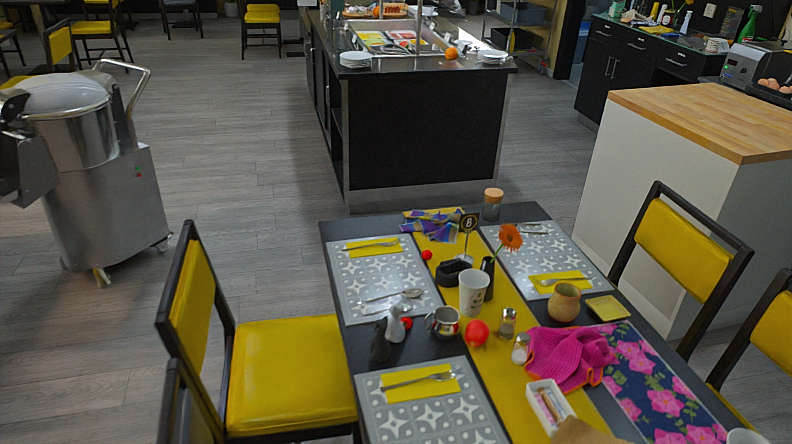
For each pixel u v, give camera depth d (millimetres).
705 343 2370
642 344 1301
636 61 3873
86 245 2448
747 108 2338
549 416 1079
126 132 2536
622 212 2516
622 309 1389
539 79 5840
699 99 2425
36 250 2799
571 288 1368
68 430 1882
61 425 1898
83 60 5330
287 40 6917
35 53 6043
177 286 1342
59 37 3609
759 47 2921
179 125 4348
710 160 2012
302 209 3257
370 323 1333
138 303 2469
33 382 2058
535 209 1858
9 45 6275
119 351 2210
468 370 1204
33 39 6583
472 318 1360
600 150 2606
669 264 1742
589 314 1391
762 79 2696
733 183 1941
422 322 1342
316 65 4222
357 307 1376
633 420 1107
